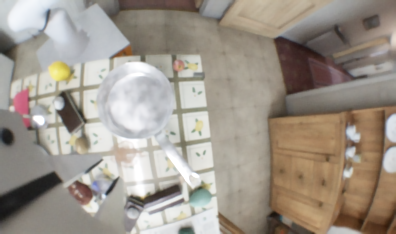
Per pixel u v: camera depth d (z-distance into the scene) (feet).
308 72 6.329
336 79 8.276
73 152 1.058
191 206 1.401
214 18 4.541
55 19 0.785
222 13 4.309
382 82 1.418
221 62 4.458
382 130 1.499
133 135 1.251
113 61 1.251
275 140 4.503
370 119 1.921
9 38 1.432
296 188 3.520
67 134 1.053
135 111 1.280
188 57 1.497
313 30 4.750
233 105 4.478
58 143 1.011
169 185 1.343
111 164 1.184
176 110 1.427
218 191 4.135
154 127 1.323
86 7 2.483
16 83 0.777
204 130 1.498
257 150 4.688
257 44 5.088
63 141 1.030
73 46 1.324
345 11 2.556
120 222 0.200
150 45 3.776
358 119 2.341
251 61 4.881
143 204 1.110
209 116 4.194
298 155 3.550
